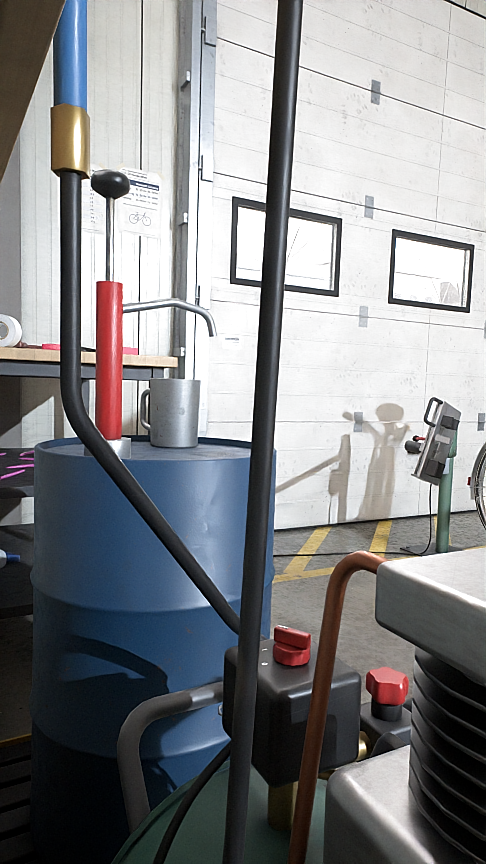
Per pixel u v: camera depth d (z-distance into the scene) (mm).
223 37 2777
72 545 787
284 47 183
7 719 1356
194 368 2854
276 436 3110
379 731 516
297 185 3035
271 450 200
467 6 3572
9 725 1333
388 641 1834
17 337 1485
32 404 2591
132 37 2661
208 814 510
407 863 270
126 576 767
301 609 2071
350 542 3002
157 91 2734
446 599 264
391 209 3339
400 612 289
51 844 841
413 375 3532
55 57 386
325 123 3082
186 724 798
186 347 2782
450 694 262
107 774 792
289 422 3144
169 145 2782
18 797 993
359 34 3132
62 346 403
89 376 1596
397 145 3318
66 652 803
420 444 2208
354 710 464
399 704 525
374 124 3230
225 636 817
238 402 2984
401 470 3552
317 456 3249
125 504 760
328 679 388
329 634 385
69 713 807
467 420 3785
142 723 595
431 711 284
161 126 2757
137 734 586
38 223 2539
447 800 272
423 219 3459
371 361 3370
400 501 3572
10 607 1551
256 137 2902
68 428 2674
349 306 3261
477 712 265
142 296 2783
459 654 257
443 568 296
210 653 805
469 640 252
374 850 286
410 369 3516
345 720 460
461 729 270
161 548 767
